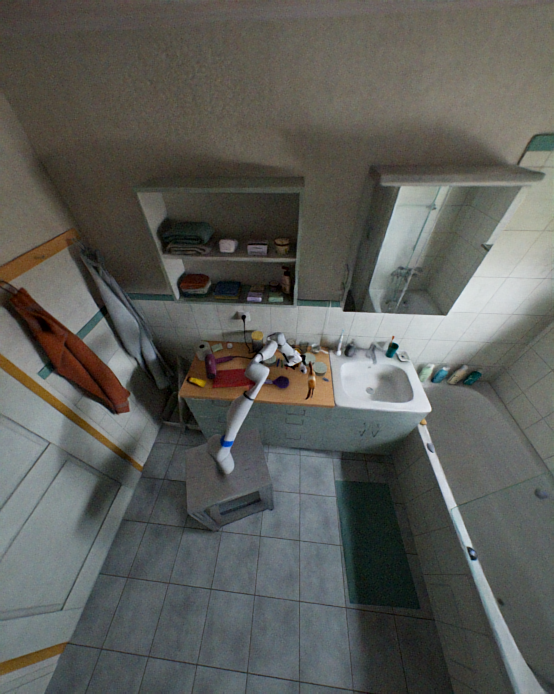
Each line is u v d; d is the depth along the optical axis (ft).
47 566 4.046
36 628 3.902
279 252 3.859
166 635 4.599
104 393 4.859
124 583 5.118
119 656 4.434
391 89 2.843
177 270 4.549
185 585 5.077
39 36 2.803
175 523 5.842
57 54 2.893
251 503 5.592
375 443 6.117
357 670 4.271
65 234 4.101
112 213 4.188
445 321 5.142
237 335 6.048
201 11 2.296
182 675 4.271
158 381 6.595
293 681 4.203
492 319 4.994
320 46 2.663
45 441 3.931
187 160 3.534
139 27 2.687
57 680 4.260
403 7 2.337
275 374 5.435
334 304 5.091
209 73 2.888
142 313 5.809
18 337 3.516
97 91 3.093
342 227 4.000
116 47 2.809
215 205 3.939
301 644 4.490
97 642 4.556
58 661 4.407
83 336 4.593
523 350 5.477
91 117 3.285
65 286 4.207
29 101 3.226
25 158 3.491
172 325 6.009
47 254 3.817
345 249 4.259
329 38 2.618
